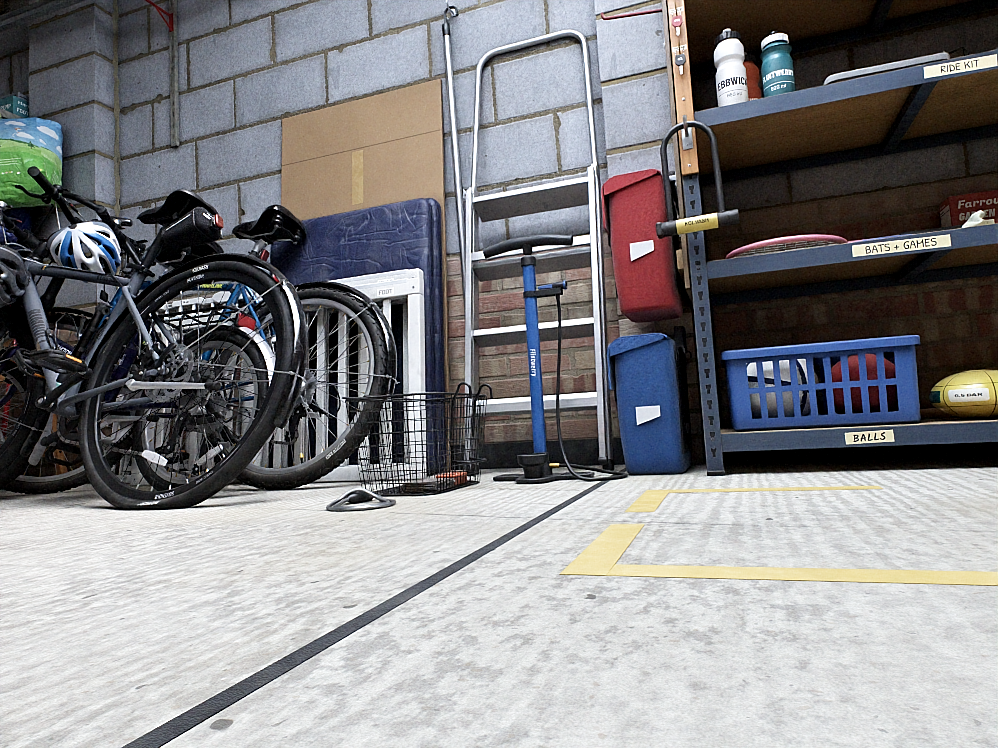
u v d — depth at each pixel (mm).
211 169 2720
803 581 580
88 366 1816
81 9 2896
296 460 2088
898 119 1673
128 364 2008
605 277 2122
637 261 1681
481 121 2306
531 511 1124
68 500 1921
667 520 949
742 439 1530
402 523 1071
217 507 1486
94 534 1154
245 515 1304
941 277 1791
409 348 1985
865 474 1392
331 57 2543
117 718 375
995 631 431
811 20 1852
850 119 1687
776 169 1953
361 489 1402
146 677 437
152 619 579
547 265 2051
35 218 2920
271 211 2197
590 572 656
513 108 2267
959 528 771
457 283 2303
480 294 2270
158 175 2820
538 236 1741
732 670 392
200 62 2774
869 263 1673
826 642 429
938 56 1468
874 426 1441
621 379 1666
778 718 329
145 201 2837
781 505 1028
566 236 1717
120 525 1261
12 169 2601
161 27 2863
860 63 1899
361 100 2467
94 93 2834
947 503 955
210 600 635
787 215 1944
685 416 1731
